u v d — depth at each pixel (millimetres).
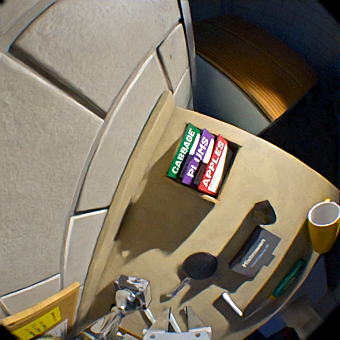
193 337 55
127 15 87
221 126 265
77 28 59
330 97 402
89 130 138
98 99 129
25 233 82
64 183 129
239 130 253
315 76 263
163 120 269
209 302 198
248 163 239
